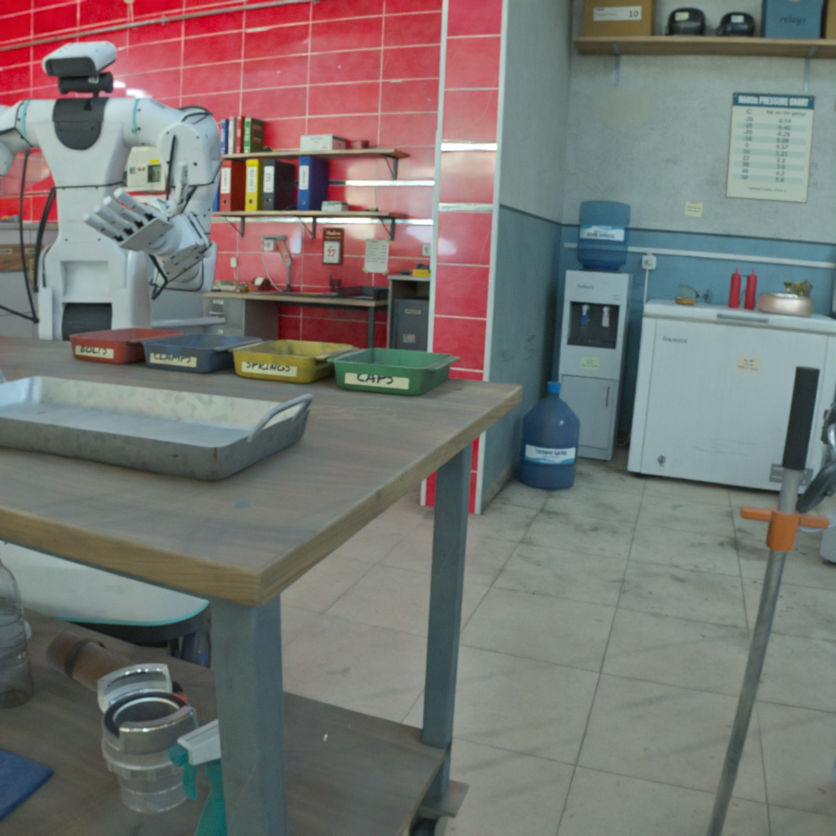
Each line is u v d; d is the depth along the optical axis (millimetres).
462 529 1031
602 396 3809
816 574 2499
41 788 945
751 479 3391
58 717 1107
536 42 3076
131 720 973
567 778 1463
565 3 3614
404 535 2772
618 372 3752
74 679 1217
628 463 3592
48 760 1004
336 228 4597
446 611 1053
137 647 1341
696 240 3880
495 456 3182
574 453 3364
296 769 1040
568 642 2028
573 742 1584
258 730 541
